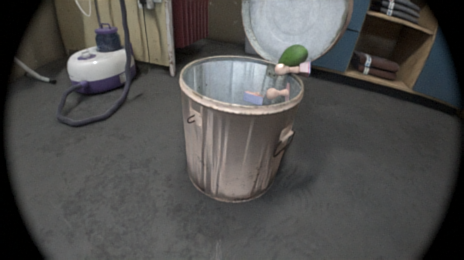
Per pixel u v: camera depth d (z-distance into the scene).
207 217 0.522
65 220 0.462
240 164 0.470
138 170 0.624
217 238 0.480
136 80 1.131
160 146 0.720
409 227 0.521
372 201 0.597
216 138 0.433
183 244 0.460
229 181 0.510
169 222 0.501
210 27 1.924
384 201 0.598
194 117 0.435
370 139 0.864
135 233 0.467
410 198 0.609
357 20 1.066
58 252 0.394
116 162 0.640
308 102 1.089
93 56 0.933
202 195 0.574
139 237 0.461
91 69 0.887
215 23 1.887
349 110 1.061
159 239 0.463
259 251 0.462
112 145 0.700
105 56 0.946
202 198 0.567
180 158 0.682
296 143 0.799
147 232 0.473
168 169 0.639
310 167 0.699
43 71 1.172
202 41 1.917
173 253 0.441
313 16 0.505
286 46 0.587
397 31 1.425
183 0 1.073
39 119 0.775
